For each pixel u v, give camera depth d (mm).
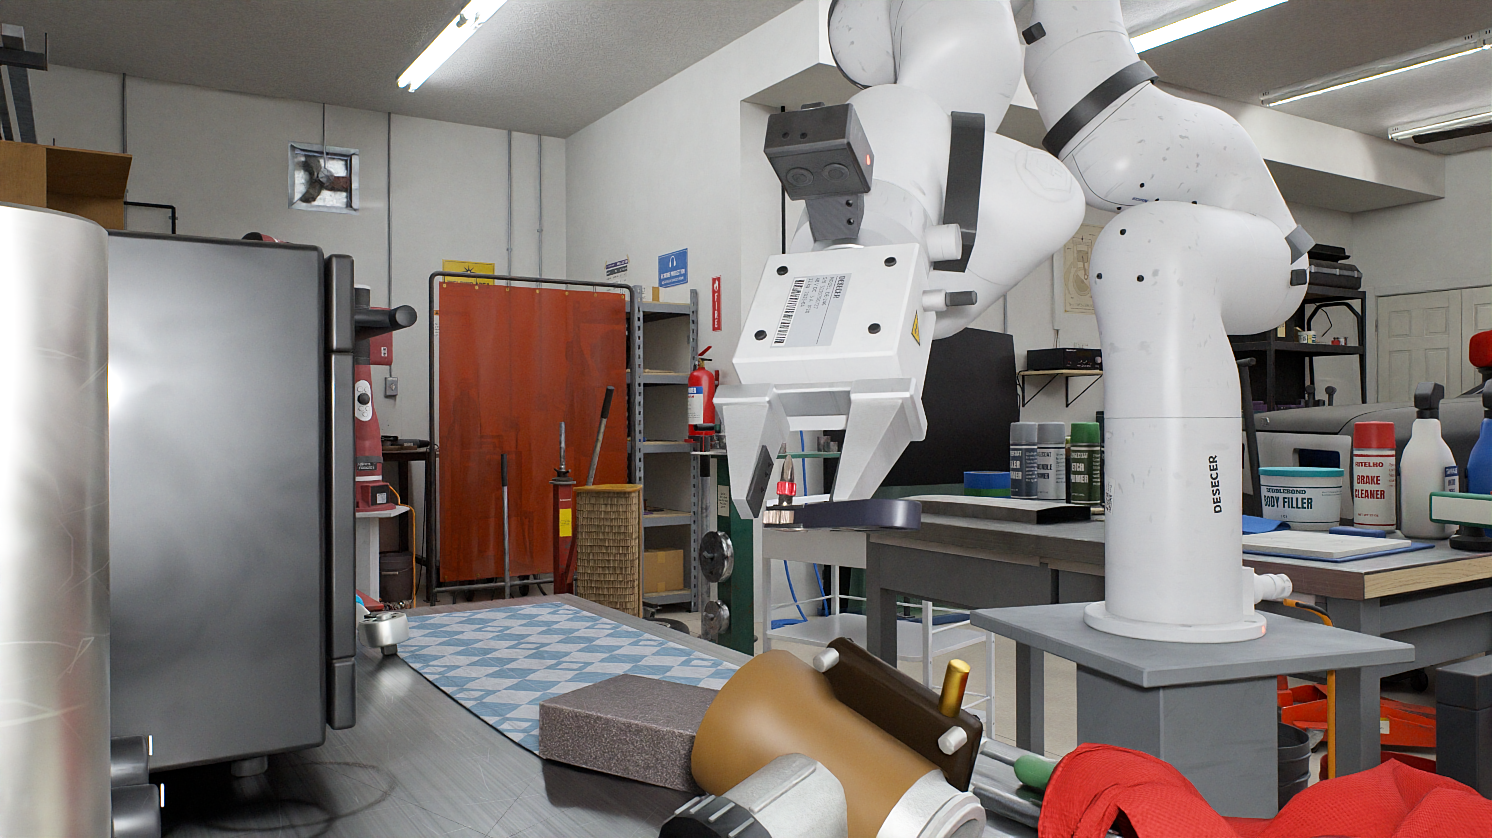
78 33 5475
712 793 380
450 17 5261
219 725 476
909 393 471
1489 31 5492
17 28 2187
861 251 535
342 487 507
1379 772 385
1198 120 818
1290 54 5883
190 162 6304
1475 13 5299
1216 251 747
